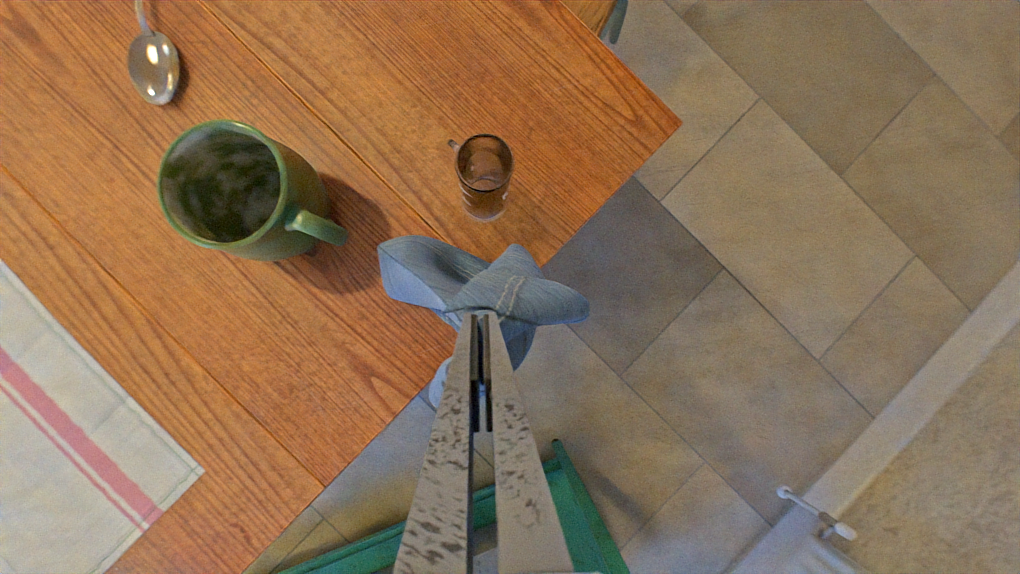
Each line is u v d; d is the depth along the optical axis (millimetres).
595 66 354
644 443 1116
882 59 1137
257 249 275
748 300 1124
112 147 346
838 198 1131
